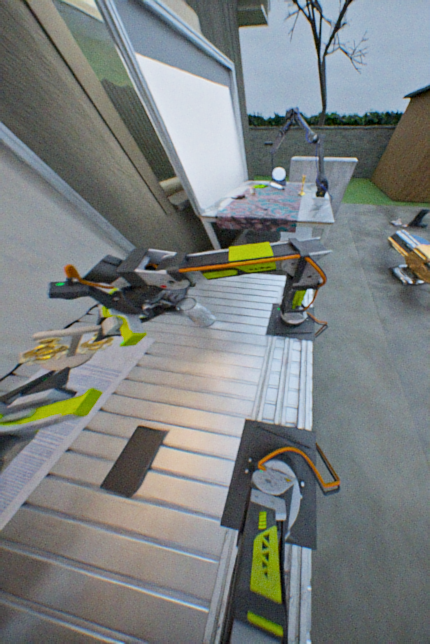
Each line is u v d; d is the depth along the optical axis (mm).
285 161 5711
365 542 633
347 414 921
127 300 255
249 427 407
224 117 1371
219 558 301
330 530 652
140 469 368
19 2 490
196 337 631
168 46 789
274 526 192
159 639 250
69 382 508
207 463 383
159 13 696
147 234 1041
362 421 899
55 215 576
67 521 326
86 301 705
